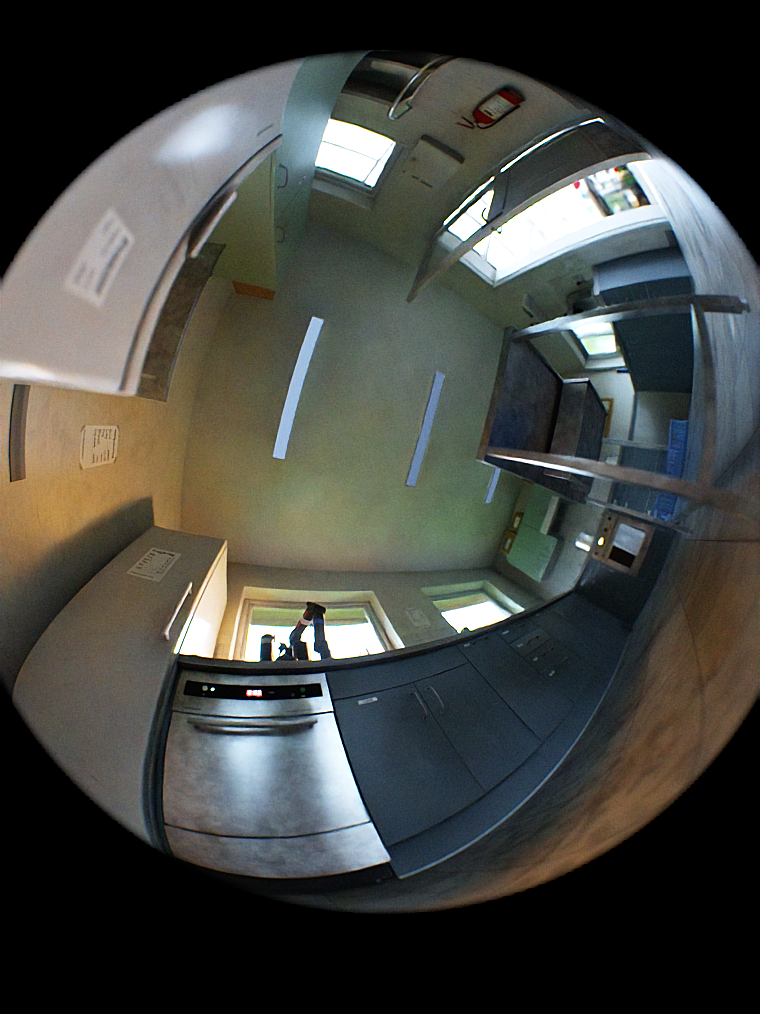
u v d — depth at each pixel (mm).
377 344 2129
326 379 2029
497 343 2747
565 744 445
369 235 1636
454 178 800
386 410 2350
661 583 1030
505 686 805
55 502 353
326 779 325
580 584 2025
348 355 2048
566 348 2433
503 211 610
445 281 2133
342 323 1937
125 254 122
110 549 735
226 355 1602
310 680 687
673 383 1325
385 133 467
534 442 939
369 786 331
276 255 916
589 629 1313
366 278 1882
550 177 316
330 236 1592
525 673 891
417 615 2098
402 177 830
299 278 1643
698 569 360
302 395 1979
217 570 1161
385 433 2409
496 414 793
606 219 601
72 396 374
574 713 609
